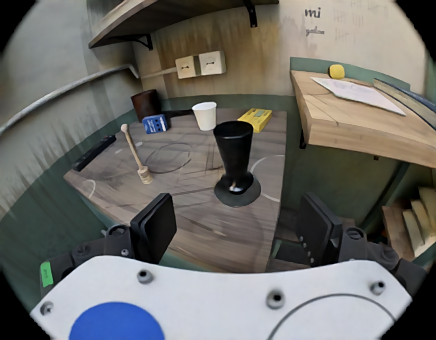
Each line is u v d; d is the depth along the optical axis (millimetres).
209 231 181
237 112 487
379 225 517
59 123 318
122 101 531
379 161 384
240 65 429
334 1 192
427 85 129
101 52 383
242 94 486
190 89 543
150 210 77
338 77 232
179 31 415
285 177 612
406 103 120
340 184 516
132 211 219
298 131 482
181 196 234
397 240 260
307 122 99
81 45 304
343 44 261
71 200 378
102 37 287
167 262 307
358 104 118
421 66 127
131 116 588
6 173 163
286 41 333
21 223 196
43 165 283
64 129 338
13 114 167
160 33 435
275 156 280
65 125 339
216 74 475
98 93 427
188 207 216
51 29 180
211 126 401
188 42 433
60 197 340
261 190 222
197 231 183
